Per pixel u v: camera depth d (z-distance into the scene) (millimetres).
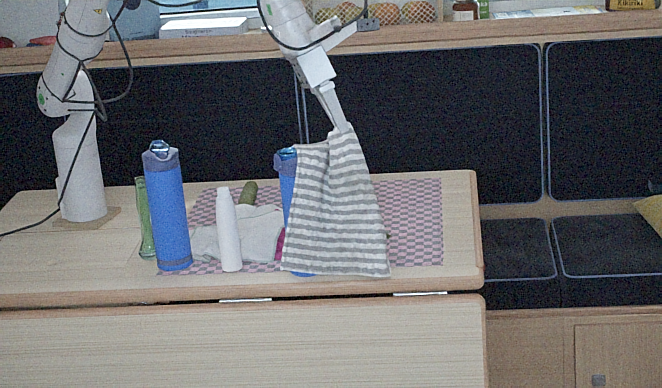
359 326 2284
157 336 2324
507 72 3225
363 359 2308
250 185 2732
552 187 3335
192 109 3328
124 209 2765
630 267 2972
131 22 3362
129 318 2315
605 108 3236
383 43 3199
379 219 2270
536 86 3238
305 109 3311
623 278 2946
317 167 2251
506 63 3217
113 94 3330
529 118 3266
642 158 3277
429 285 2275
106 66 3278
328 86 2204
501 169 3318
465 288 2273
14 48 3284
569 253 3084
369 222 2260
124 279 2382
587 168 3300
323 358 2313
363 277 2302
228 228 2339
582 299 2968
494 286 2977
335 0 3293
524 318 2978
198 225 2629
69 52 2447
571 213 3423
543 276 2970
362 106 3286
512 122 3273
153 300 2332
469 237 2449
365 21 2224
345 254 2303
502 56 3213
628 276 2946
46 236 2640
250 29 3515
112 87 3324
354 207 2270
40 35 3533
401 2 3280
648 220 3136
